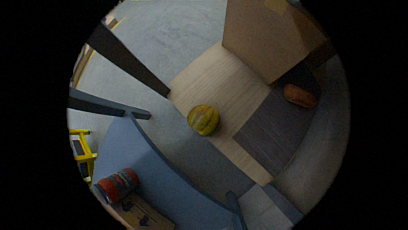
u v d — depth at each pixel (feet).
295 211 0.378
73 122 1.613
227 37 1.072
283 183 0.993
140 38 1.846
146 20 1.950
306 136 1.234
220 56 1.275
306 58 1.302
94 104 0.512
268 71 1.029
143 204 0.766
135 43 1.831
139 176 0.885
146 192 0.860
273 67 0.919
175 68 1.714
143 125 1.605
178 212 0.830
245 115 1.187
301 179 0.771
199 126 0.889
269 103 1.198
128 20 2.040
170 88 1.230
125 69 0.501
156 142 1.573
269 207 0.812
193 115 0.904
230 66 1.257
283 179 1.055
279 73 0.909
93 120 1.620
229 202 1.171
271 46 0.730
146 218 0.592
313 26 0.240
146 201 0.840
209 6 1.962
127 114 0.966
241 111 1.192
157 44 1.795
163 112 1.628
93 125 1.604
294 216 0.329
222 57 1.273
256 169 1.110
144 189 0.865
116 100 1.665
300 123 1.163
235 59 1.270
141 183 0.874
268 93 1.216
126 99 1.663
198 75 1.245
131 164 0.901
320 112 1.169
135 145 0.928
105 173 0.865
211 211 0.836
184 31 1.825
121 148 0.921
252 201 1.149
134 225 0.361
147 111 1.571
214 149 1.559
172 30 1.839
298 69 1.262
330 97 1.006
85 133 1.380
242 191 1.462
